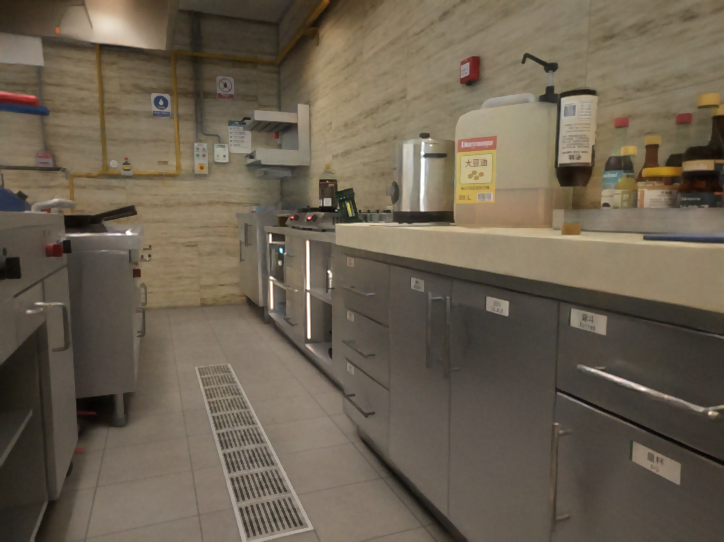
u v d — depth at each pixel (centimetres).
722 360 70.4
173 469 188.9
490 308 117.7
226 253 517.0
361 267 190.4
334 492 172.9
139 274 246.0
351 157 343.5
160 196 490.0
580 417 94.2
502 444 116.0
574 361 94.9
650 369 80.5
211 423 228.7
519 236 103.6
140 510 163.3
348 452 201.5
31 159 450.8
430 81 243.9
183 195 497.1
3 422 125.7
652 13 137.1
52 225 148.7
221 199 509.8
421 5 248.9
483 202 156.2
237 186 513.9
